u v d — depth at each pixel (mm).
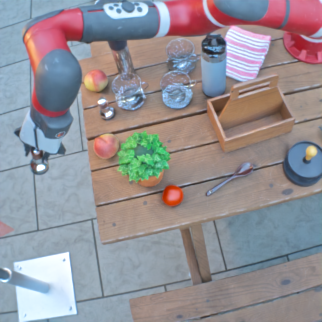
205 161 1230
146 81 1390
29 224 2008
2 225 816
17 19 2719
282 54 1377
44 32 728
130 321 1742
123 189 1221
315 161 1128
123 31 842
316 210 1863
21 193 2092
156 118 1318
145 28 863
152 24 865
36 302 1814
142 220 1171
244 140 1192
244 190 1174
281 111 1246
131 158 1068
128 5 828
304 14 870
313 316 1263
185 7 894
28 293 1837
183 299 1348
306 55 1352
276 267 1357
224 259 1819
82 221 1983
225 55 1137
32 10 2738
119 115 1340
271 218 1876
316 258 1350
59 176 2109
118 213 1189
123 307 1774
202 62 1178
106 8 811
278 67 1354
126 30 844
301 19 874
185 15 895
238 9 803
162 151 1092
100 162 1271
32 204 2056
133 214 1182
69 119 797
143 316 1337
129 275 1837
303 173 1117
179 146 1263
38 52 714
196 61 1404
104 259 1884
